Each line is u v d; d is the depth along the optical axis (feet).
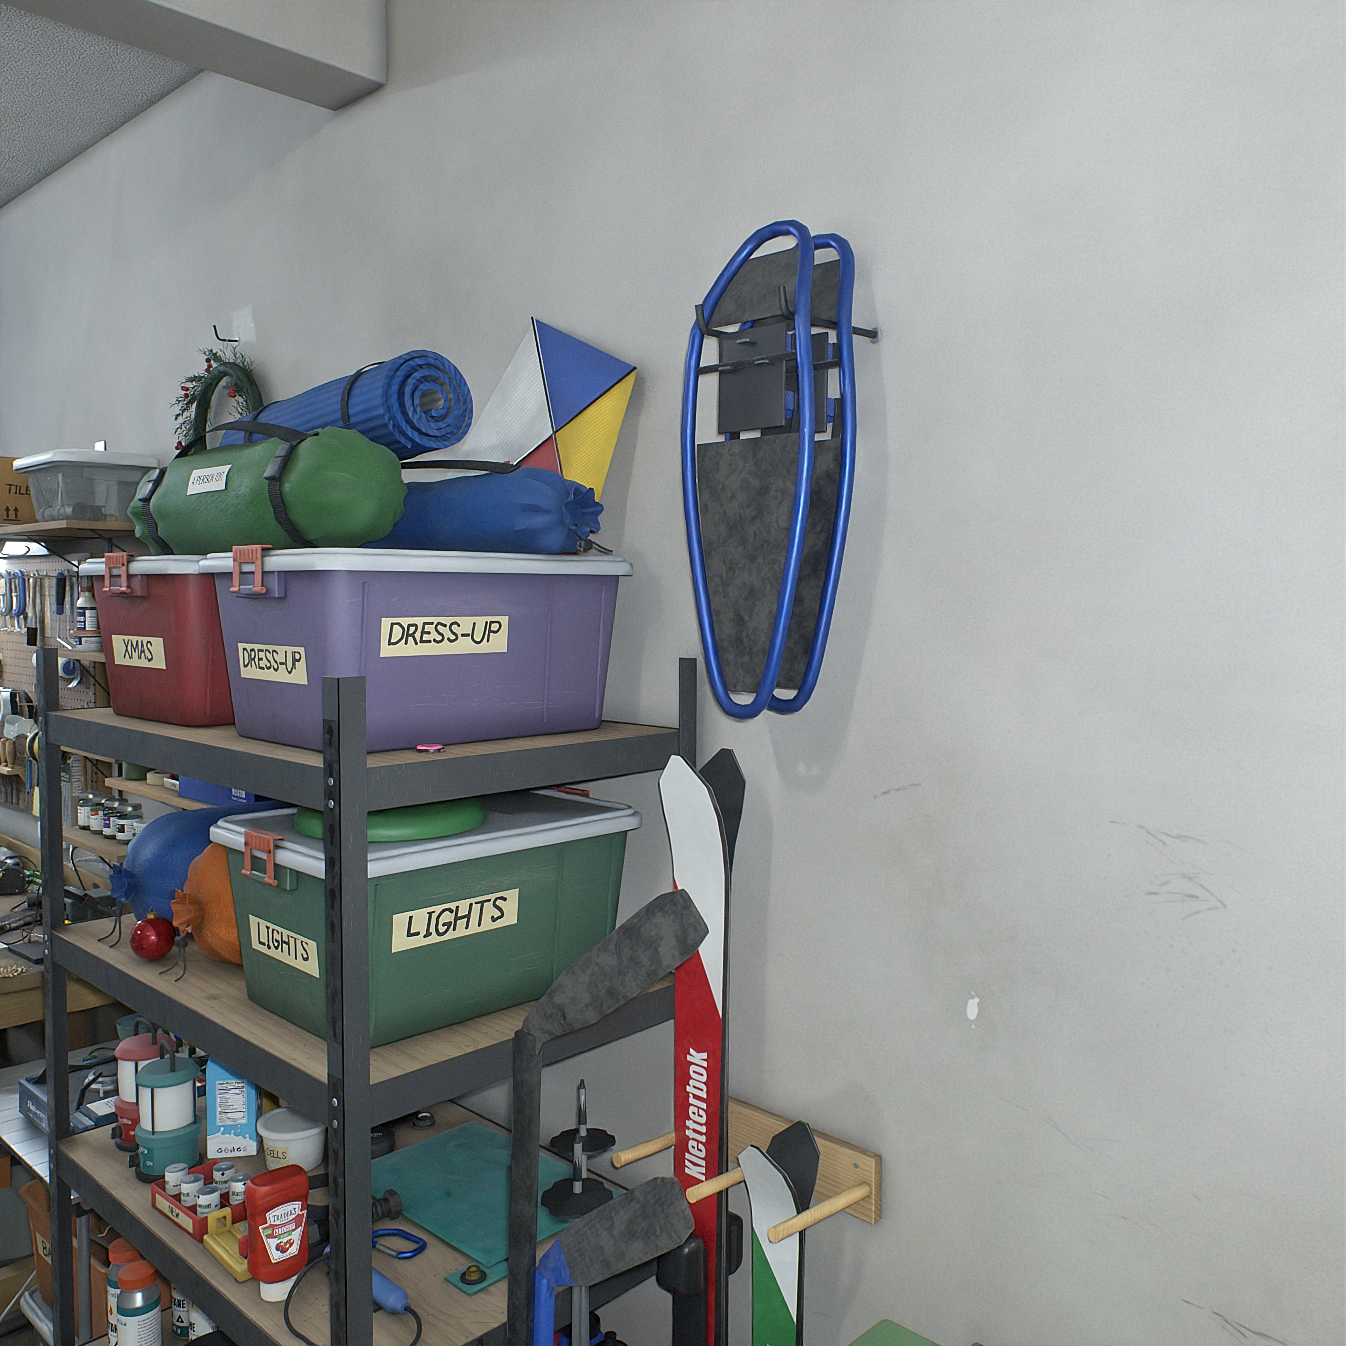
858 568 5.328
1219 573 4.250
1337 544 3.983
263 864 5.252
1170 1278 4.464
